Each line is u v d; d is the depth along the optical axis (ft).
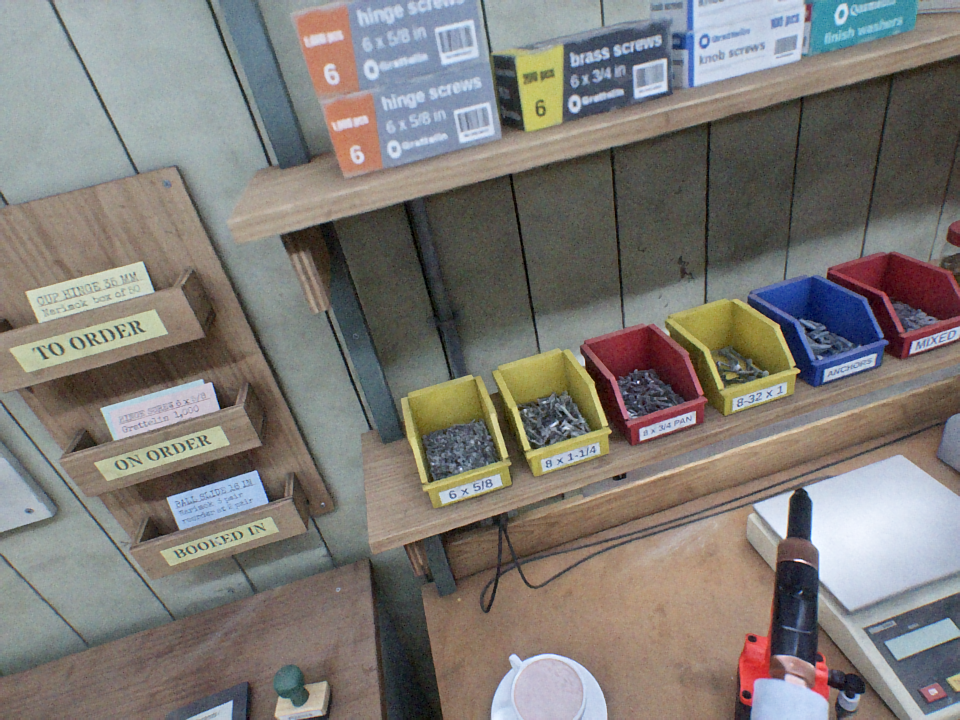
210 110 1.946
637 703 2.431
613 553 3.088
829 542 2.586
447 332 2.502
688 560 2.964
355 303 2.145
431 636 2.881
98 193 1.940
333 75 1.439
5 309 2.046
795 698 1.557
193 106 1.929
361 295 2.394
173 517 2.644
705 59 1.655
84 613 2.859
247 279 2.251
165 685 2.569
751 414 2.200
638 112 1.537
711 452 2.414
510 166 1.494
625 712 2.411
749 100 1.561
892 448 3.326
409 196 1.470
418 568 2.236
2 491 2.367
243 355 2.343
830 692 2.326
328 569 3.111
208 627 2.791
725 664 2.496
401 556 3.191
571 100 1.587
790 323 2.251
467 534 3.035
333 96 1.462
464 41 1.470
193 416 2.340
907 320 2.427
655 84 1.625
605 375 2.174
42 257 1.994
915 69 2.495
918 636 2.277
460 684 2.647
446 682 2.667
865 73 1.604
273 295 2.307
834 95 2.466
